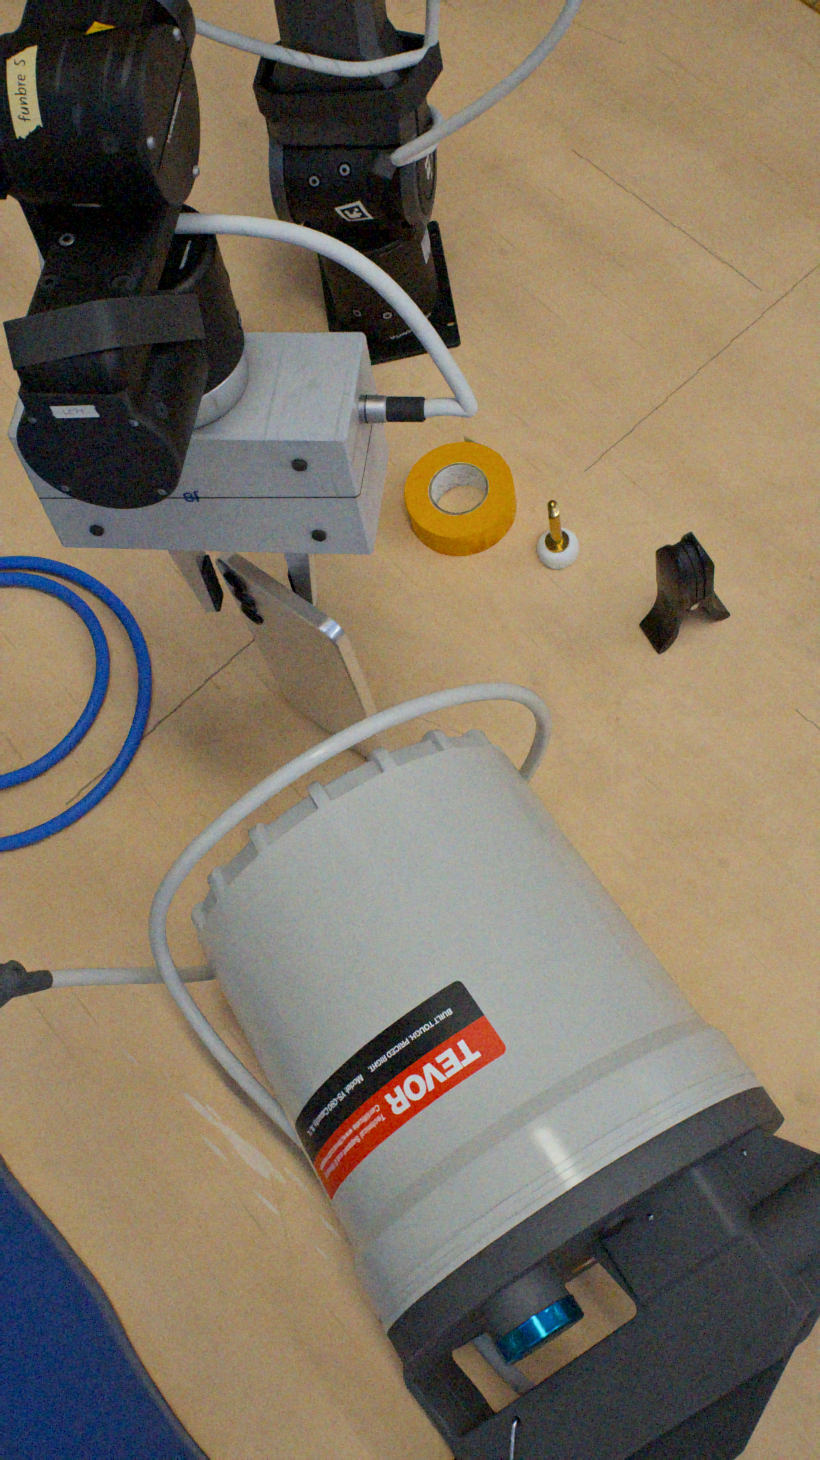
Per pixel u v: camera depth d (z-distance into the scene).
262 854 0.688
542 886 0.677
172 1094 0.837
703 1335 0.638
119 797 0.909
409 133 0.862
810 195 0.996
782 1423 0.731
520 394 0.973
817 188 0.997
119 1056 0.849
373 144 0.866
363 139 0.866
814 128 1.016
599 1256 0.666
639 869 0.844
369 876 0.668
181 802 0.902
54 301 0.547
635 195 1.018
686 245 0.996
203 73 1.120
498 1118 0.622
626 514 0.928
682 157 1.024
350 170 0.876
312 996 0.667
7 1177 0.811
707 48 1.055
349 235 0.924
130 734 0.914
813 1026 0.798
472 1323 0.667
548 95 1.062
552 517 0.888
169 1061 0.844
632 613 0.903
